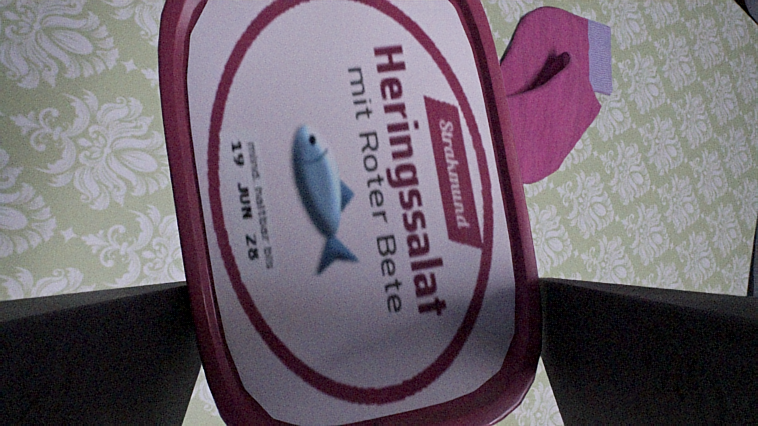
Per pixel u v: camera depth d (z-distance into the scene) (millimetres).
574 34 597
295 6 122
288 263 117
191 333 117
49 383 66
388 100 123
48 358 65
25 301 79
